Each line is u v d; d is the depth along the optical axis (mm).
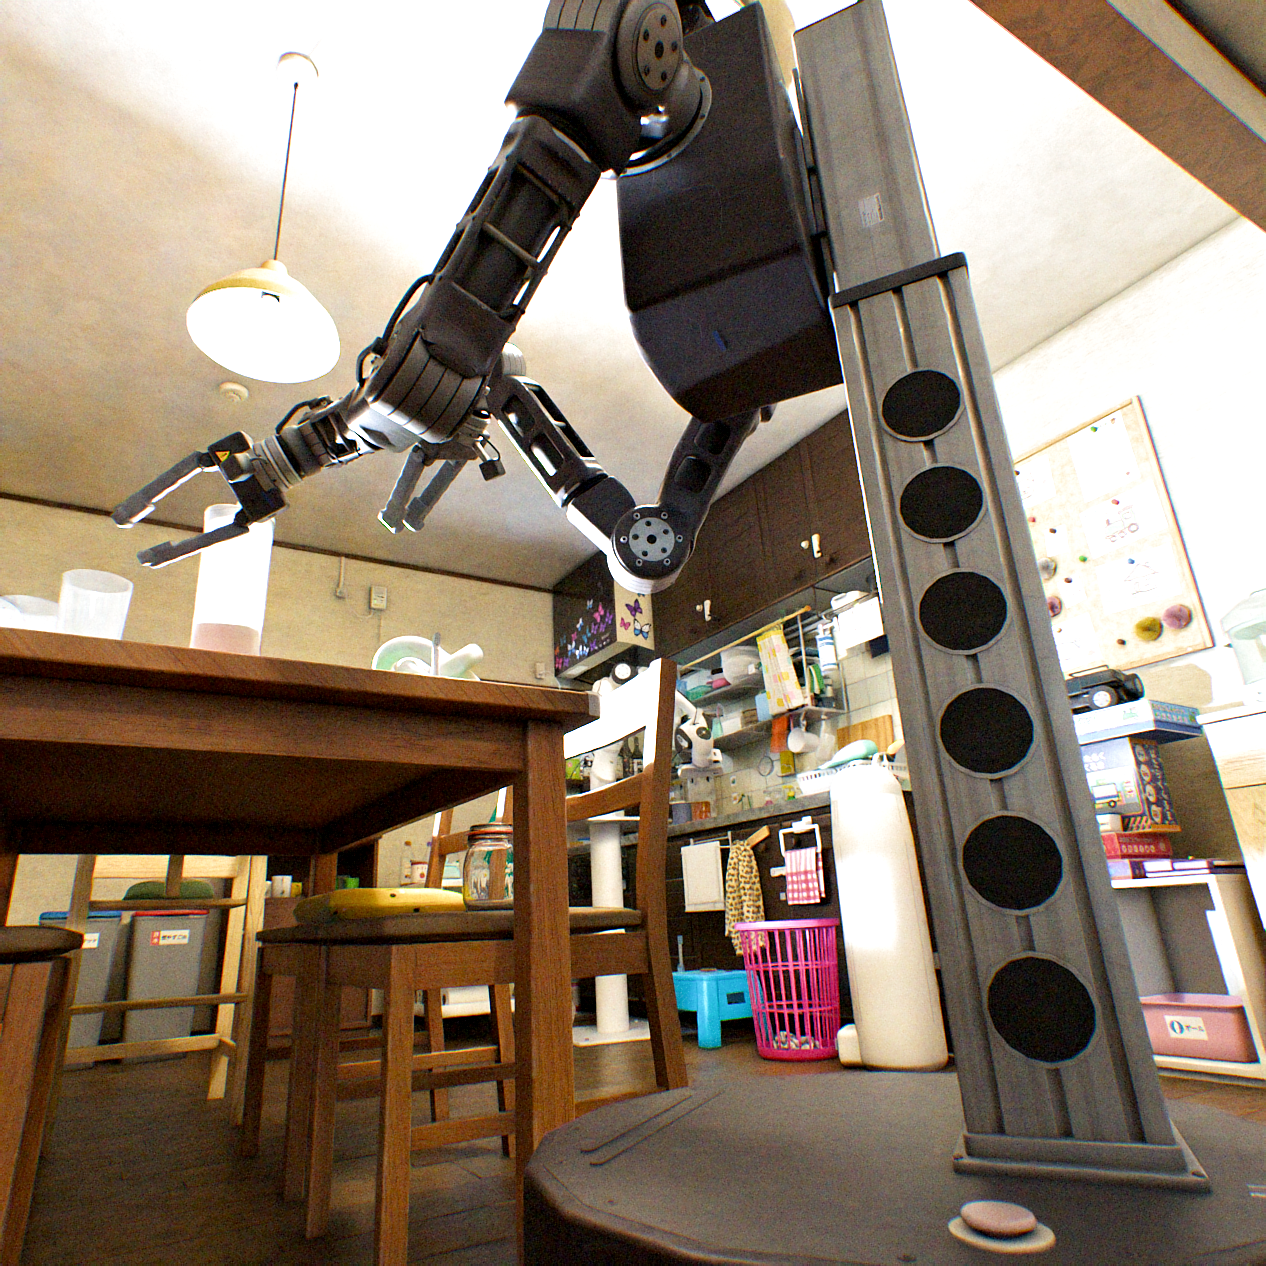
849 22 827
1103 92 1846
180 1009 3223
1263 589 2272
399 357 692
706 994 2891
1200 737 2499
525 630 5042
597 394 3334
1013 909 535
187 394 3204
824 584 3520
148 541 4092
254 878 2212
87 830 1821
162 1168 1624
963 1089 518
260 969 1798
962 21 1991
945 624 605
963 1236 398
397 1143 960
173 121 2140
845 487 3430
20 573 3765
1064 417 3025
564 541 4584
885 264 730
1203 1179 452
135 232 2466
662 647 4443
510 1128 1035
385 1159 949
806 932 2814
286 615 4329
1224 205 2561
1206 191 2507
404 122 2172
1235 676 2442
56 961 996
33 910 3407
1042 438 3090
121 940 3527
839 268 749
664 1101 740
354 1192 1411
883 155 764
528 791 1056
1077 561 2896
